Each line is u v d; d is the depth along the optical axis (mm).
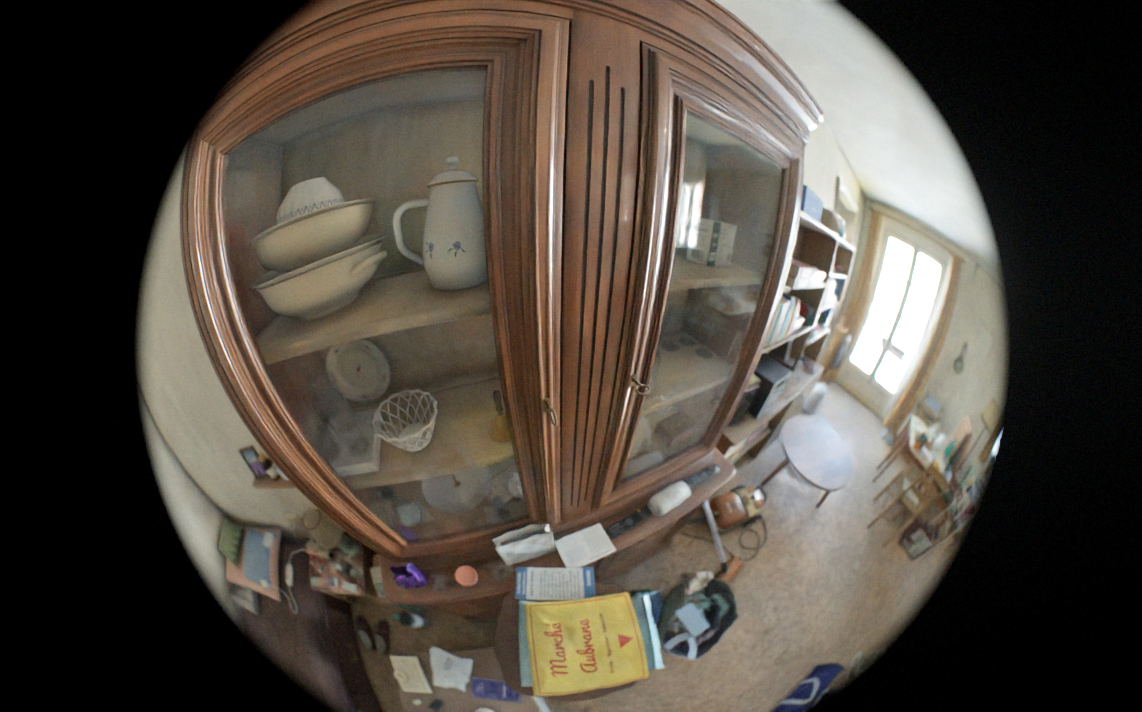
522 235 272
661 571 1198
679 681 511
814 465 1278
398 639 620
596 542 643
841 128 716
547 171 238
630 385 461
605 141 251
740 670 448
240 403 170
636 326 399
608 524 746
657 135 255
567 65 186
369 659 390
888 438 1620
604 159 263
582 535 663
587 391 442
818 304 1183
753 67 207
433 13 84
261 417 195
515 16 118
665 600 1023
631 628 376
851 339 2350
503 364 350
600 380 442
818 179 1027
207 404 276
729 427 1236
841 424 2060
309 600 404
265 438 211
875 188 1206
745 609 837
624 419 510
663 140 261
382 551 458
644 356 466
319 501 308
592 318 369
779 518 1354
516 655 330
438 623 809
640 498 814
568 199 272
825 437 1473
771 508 1448
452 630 793
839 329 2286
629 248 336
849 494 1294
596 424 498
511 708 293
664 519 750
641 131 255
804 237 1159
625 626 382
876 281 1927
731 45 172
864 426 1942
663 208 317
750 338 621
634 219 320
